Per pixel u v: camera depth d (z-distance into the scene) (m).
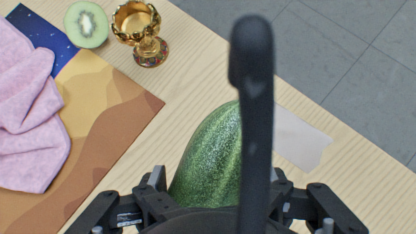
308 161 0.406
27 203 0.423
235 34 0.058
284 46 1.267
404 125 1.129
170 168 0.421
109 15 0.503
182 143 0.430
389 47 1.222
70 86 0.469
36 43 0.498
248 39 0.057
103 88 0.462
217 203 0.238
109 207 0.199
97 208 0.197
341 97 1.183
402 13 1.260
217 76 0.453
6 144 0.427
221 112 0.238
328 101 1.184
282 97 0.435
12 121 0.423
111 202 0.203
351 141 0.408
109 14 0.504
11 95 0.457
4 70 0.478
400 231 0.371
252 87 0.064
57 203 0.419
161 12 0.495
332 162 0.403
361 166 0.398
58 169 0.425
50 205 0.419
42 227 0.412
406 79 1.178
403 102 1.154
